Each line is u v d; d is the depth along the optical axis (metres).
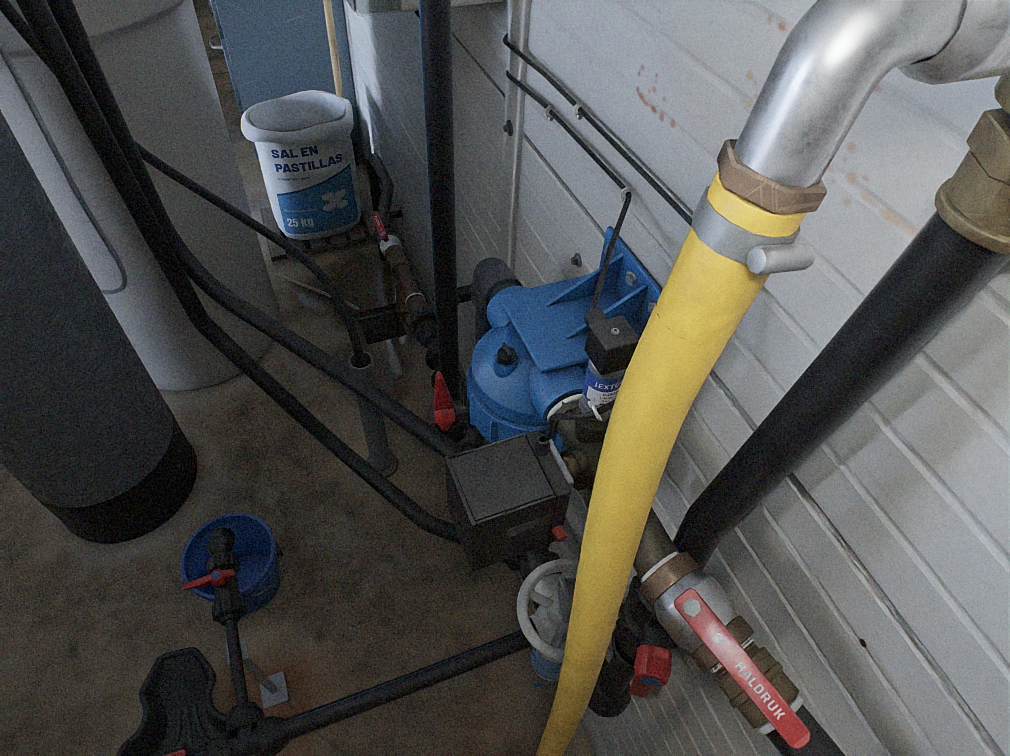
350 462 1.261
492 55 0.970
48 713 1.192
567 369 0.558
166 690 1.200
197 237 1.426
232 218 1.508
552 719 0.500
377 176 1.729
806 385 0.318
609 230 0.595
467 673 1.289
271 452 1.613
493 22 0.931
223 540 1.147
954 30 0.130
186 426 1.653
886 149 0.309
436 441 1.023
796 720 0.373
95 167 1.195
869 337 0.273
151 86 1.167
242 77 2.078
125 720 1.195
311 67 2.142
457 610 1.373
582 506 0.890
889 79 0.297
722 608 0.429
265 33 2.007
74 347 1.076
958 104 0.269
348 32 2.088
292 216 2.016
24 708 1.195
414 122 1.552
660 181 0.507
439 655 1.310
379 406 1.061
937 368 0.317
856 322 0.279
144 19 1.070
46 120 1.104
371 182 1.886
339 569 1.421
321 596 1.379
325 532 1.478
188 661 1.218
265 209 2.202
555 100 0.638
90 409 1.156
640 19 0.471
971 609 0.330
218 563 1.112
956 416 0.312
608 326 0.442
